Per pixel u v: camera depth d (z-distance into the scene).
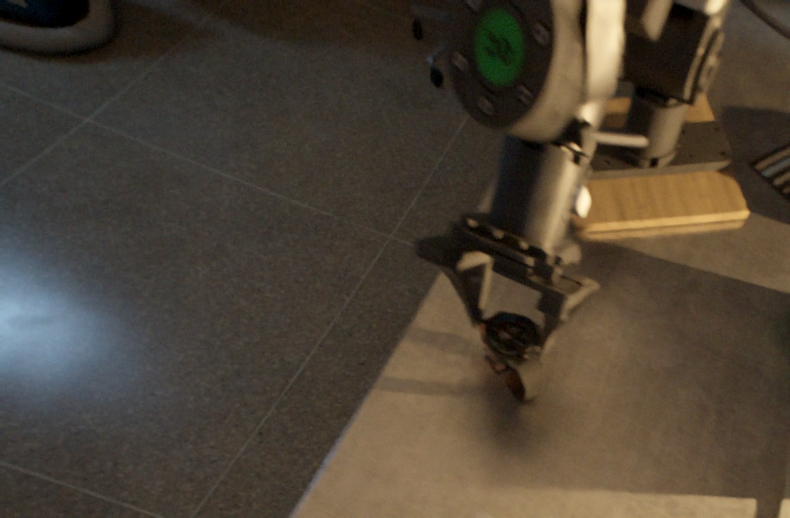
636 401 0.458
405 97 1.991
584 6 0.245
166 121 1.837
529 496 0.413
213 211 1.687
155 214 1.663
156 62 1.954
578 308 0.404
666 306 0.508
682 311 0.506
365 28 2.140
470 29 0.229
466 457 0.425
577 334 0.487
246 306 1.539
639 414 0.452
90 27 1.908
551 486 0.418
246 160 1.793
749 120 0.633
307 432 1.373
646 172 0.565
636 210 0.548
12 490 1.273
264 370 1.449
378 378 0.454
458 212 1.761
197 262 1.596
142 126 1.817
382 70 2.045
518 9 0.219
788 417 0.459
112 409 1.373
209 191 1.721
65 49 1.897
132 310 1.507
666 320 0.500
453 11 0.229
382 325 1.540
